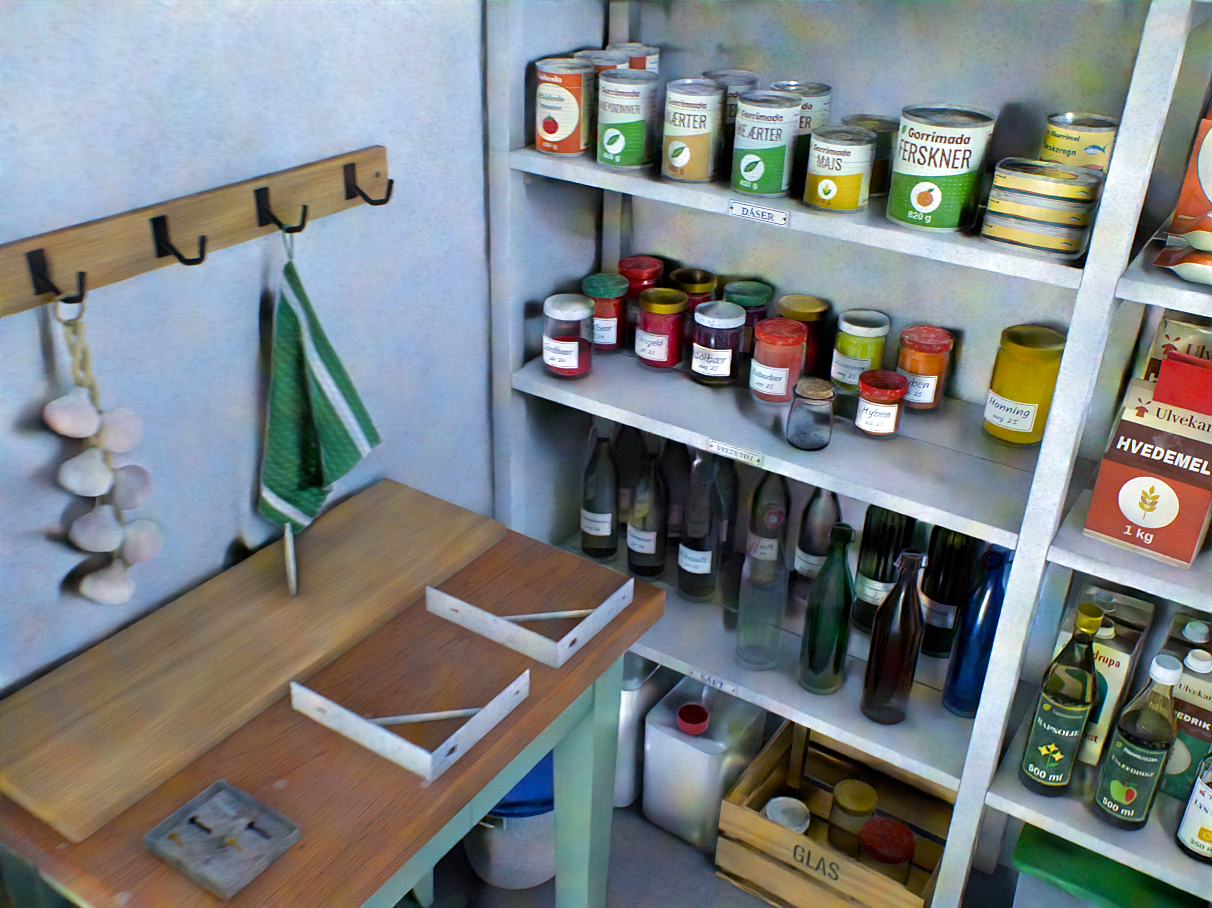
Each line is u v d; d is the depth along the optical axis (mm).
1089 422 1543
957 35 1476
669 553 1975
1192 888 1406
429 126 1452
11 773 1049
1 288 1023
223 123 1191
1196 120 1340
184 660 1193
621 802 2019
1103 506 1324
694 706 1915
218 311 1255
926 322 1648
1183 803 1509
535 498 1933
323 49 1274
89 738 1091
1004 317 1584
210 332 1254
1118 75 1396
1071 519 1381
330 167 1307
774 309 1773
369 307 1454
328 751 1111
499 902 1846
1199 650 1462
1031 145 1479
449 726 1147
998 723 1463
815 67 1592
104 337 1145
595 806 1467
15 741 1085
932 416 1610
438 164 1487
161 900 956
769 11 1596
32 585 1158
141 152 1121
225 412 1304
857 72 1563
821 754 2039
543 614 1280
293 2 1222
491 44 1479
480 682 1206
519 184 1571
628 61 1556
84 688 1151
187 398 1253
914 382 1590
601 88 1445
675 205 1796
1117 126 1252
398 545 1393
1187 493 1262
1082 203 1192
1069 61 1419
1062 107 1443
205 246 1113
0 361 1061
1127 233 1156
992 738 1477
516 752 1161
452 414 1667
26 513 1129
